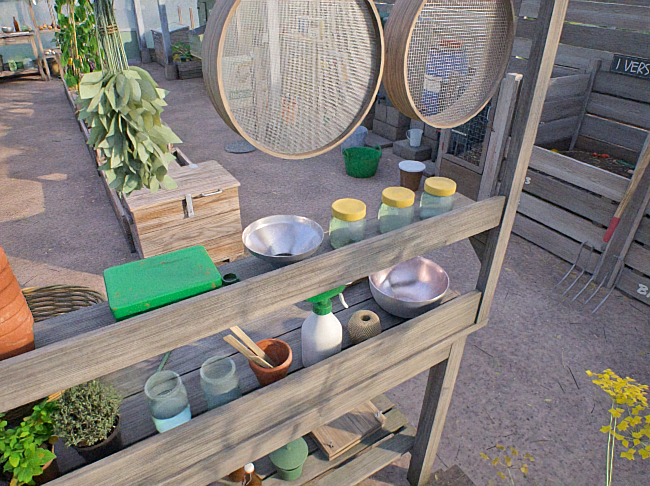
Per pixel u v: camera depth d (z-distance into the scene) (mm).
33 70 7318
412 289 1183
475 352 2066
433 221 803
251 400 765
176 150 3610
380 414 1495
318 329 886
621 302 2374
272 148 649
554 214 2677
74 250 2811
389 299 1033
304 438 1466
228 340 799
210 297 614
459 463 1588
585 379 1918
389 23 681
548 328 2204
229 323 655
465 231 873
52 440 705
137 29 8465
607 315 2283
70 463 758
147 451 687
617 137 3067
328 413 963
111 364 577
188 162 3376
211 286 650
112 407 728
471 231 884
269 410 804
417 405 1811
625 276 2392
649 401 1807
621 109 2990
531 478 1534
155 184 583
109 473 666
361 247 731
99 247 2844
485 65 826
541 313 2302
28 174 3894
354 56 631
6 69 7353
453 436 1686
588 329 2194
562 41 3254
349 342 1024
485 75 825
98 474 655
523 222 2891
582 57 3161
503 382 1911
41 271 2611
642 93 2845
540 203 2741
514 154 850
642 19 2754
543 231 2777
